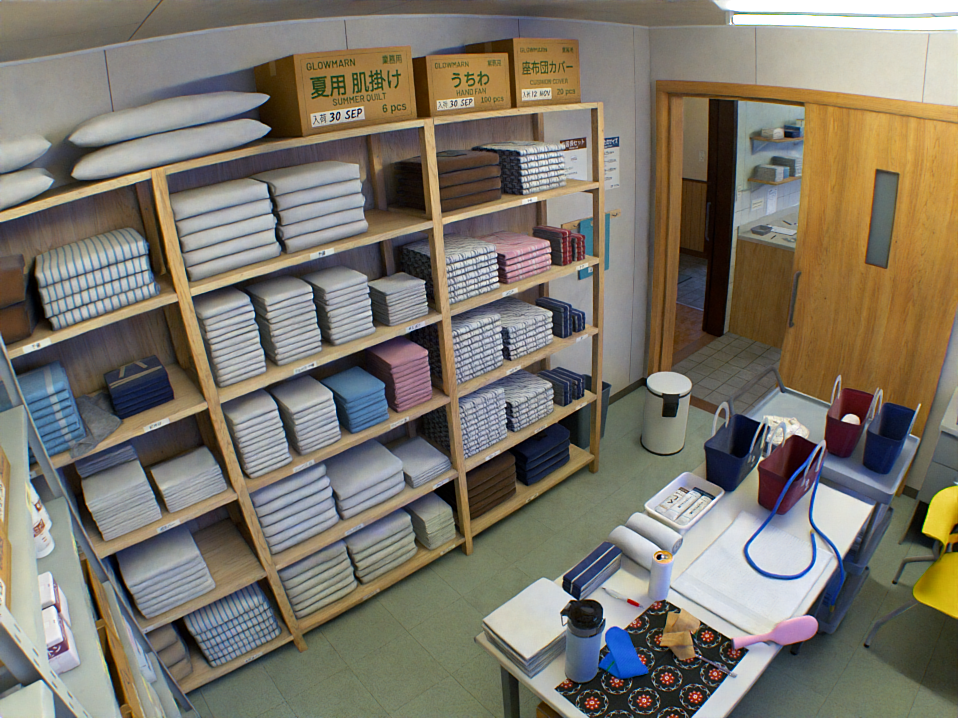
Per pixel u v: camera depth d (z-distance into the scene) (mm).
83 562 1450
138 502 1703
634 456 3431
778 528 1687
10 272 1289
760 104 4261
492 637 1397
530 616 1400
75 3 947
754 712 1848
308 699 2068
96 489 1644
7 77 1374
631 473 3289
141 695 1187
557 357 3457
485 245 2378
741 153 4239
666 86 3153
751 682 1223
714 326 4805
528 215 2963
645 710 1202
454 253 2301
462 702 2055
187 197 1635
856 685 1847
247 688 2100
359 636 2372
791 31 2517
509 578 2649
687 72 3083
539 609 1417
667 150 3370
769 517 1658
